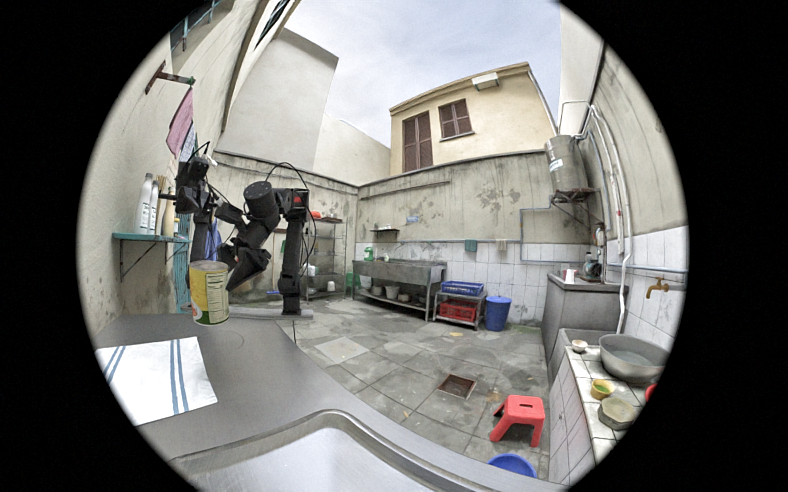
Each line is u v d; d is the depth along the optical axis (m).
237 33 0.550
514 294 2.206
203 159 0.277
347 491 0.081
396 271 2.923
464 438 0.597
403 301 2.891
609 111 0.532
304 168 3.674
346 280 4.088
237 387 0.206
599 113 0.674
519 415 0.523
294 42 2.719
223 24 0.317
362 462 0.123
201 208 0.259
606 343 0.493
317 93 3.619
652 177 0.324
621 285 0.655
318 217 3.333
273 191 0.355
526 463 0.299
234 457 0.080
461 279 2.789
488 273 2.500
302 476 0.090
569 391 0.468
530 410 0.526
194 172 0.269
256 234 0.321
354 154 4.717
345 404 0.231
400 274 2.869
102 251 0.153
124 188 0.229
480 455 0.461
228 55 0.684
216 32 0.319
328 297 3.726
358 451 0.140
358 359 1.518
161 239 0.356
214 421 0.119
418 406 0.917
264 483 0.067
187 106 0.332
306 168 3.711
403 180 3.622
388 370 1.360
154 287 0.521
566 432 0.305
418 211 3.375
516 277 2.207
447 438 0.620
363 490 0.084
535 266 2.025
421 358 1.552
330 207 3.960
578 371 0.474
